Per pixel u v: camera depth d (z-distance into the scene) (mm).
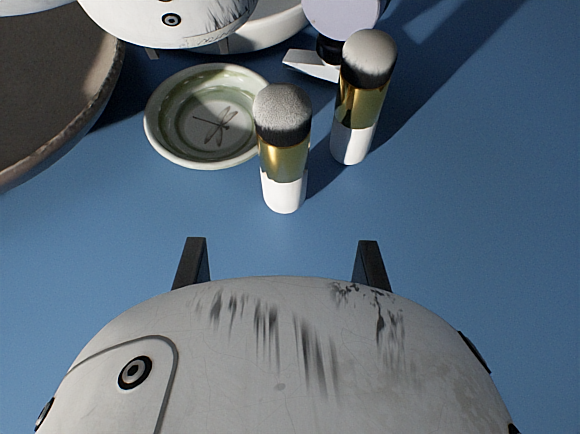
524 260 257
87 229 264
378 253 90
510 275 252
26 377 223
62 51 295
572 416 216
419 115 311
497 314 241
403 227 267
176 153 273
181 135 288
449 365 55
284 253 258
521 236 264
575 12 367
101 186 279
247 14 164
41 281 248
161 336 53
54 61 298
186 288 64
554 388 222
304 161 217
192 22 151
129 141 297
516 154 294
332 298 58
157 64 333
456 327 237
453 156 293
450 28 356
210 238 262
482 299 245
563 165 290
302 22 316
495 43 348
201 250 88
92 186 279
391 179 284
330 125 305
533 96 320
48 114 296
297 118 184
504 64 336
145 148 294
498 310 242
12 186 213
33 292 245
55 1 65
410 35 352
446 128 305
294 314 54
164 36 156
